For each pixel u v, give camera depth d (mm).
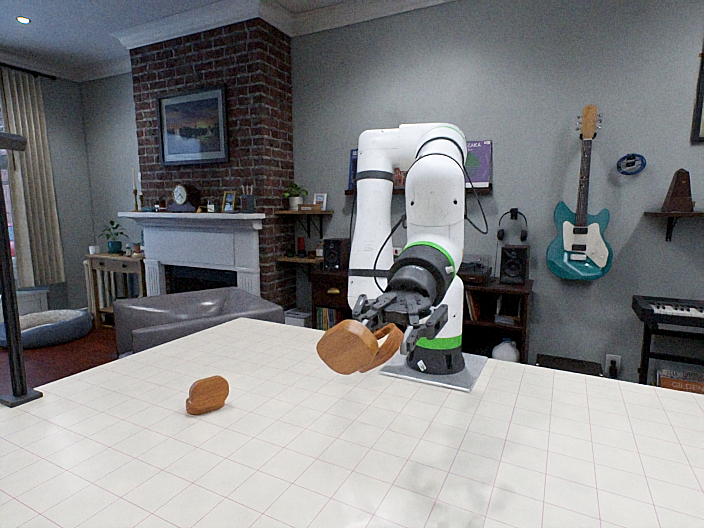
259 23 2821
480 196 2663
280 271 3209
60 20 3136
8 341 910
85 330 3874
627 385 1007
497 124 2563
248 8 2788
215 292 2491
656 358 2147
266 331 1428
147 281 3590
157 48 3268
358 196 1125
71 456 725
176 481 657
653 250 2288
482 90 2578
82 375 1066
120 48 3668
